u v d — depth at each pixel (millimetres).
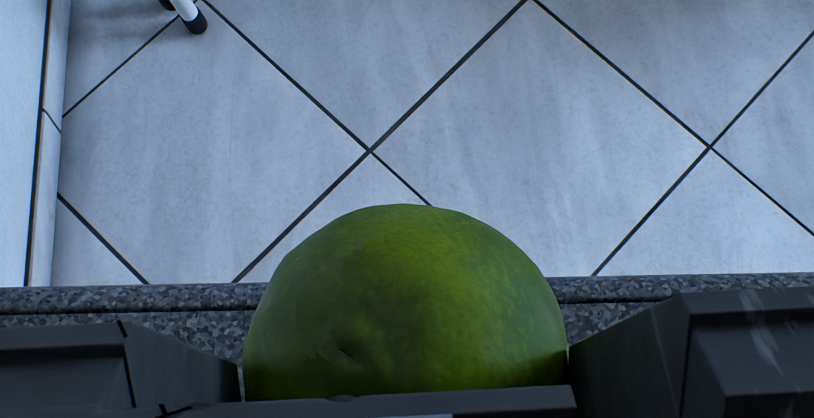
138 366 136
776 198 1310
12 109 1129
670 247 1284
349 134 1311
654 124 1333
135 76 1320
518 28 1366
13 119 1132
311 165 1295
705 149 1327
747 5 1392
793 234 1297
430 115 1323
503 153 1312
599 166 1313
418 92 1332
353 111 1320
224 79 1325
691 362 132
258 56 1337
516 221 1286
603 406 188
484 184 1298
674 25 1378
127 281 1240
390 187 1292
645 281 375
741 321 131
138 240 1256
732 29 1380
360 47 1348
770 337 129
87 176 1278
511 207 1291
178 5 1270
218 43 1340
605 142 1323
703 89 1352
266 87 1324
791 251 1290
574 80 1347
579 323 368
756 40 1377
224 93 1319
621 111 1337
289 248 1262
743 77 1360
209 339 360
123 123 1301
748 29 1381
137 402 135
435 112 1325
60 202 1266
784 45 1377
